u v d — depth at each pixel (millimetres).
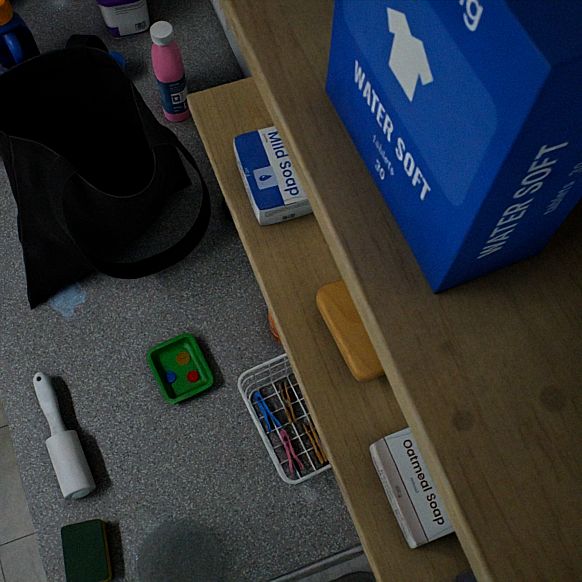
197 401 1243
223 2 418
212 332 1293
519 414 321
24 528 2008
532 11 203
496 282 346
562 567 295
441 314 338
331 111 381
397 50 282
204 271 1340
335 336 642
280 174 699
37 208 1085
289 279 693
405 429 607
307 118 379
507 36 208
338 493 1191
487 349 332
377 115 328
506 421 319
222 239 1367
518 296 343
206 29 1568
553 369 329
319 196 361
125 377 1255
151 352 1252
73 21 1566
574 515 304
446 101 259
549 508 305
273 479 1196
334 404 647
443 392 323
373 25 295
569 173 271
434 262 328
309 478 1199
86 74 1086
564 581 293
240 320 1304
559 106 218
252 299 1321
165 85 1357
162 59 1313
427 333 334
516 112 219
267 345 1287
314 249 706
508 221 292
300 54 396
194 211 1388
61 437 1160
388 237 353
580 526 302
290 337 670
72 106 1134
